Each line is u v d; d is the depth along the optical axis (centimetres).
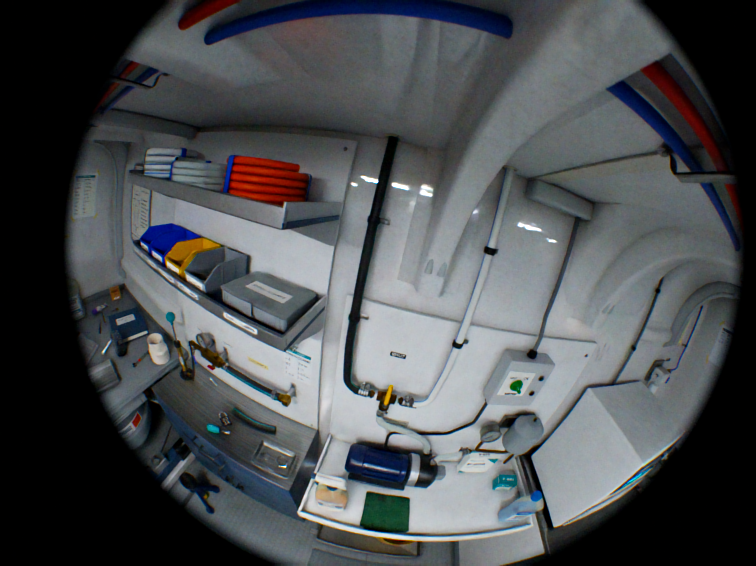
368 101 30.5
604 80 6.4
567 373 57.3
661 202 22.0
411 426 64.8
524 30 7.2
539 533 23.8
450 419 63.0
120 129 35.0
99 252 52.3
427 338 58.0
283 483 40.6
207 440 40.6
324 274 57.3
